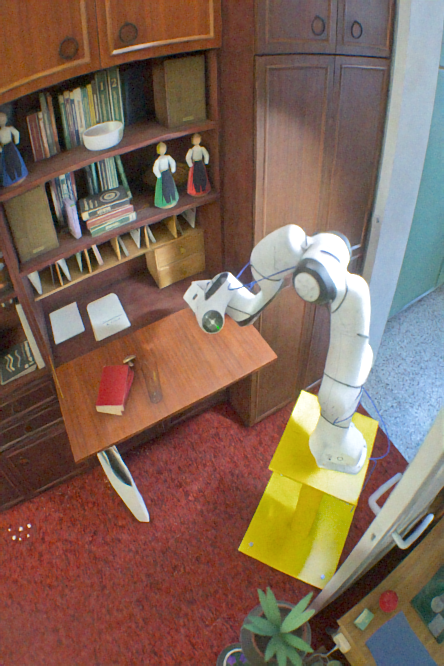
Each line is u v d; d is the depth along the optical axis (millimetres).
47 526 1819
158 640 1471
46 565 1670
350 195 1597
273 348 1902
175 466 2103
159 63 1197
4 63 811
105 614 1536
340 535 1798
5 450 1600
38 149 1215
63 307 1799
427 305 2954
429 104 1423
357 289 921
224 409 2354
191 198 1532
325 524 1845
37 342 1437
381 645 846
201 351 1611
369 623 898
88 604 1560
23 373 1507
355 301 924
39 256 1307
